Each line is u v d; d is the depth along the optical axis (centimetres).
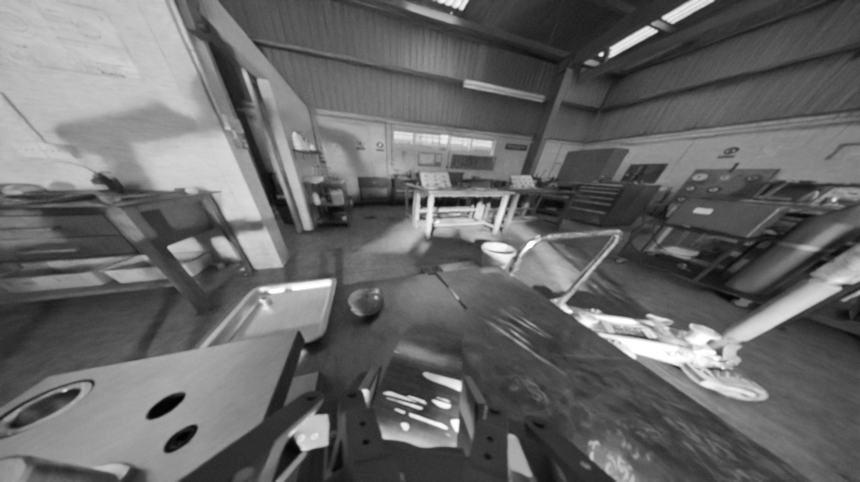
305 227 254.5
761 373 85.0
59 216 69.0
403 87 402.5
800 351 97.3
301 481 13.9
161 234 90.7
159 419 10.4
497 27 377.4
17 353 80.9
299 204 237.0
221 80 294.3
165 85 91.6
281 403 12.4
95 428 10.0
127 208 74.5
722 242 274.6
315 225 263.7
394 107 415.4
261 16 301.3
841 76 280.7
